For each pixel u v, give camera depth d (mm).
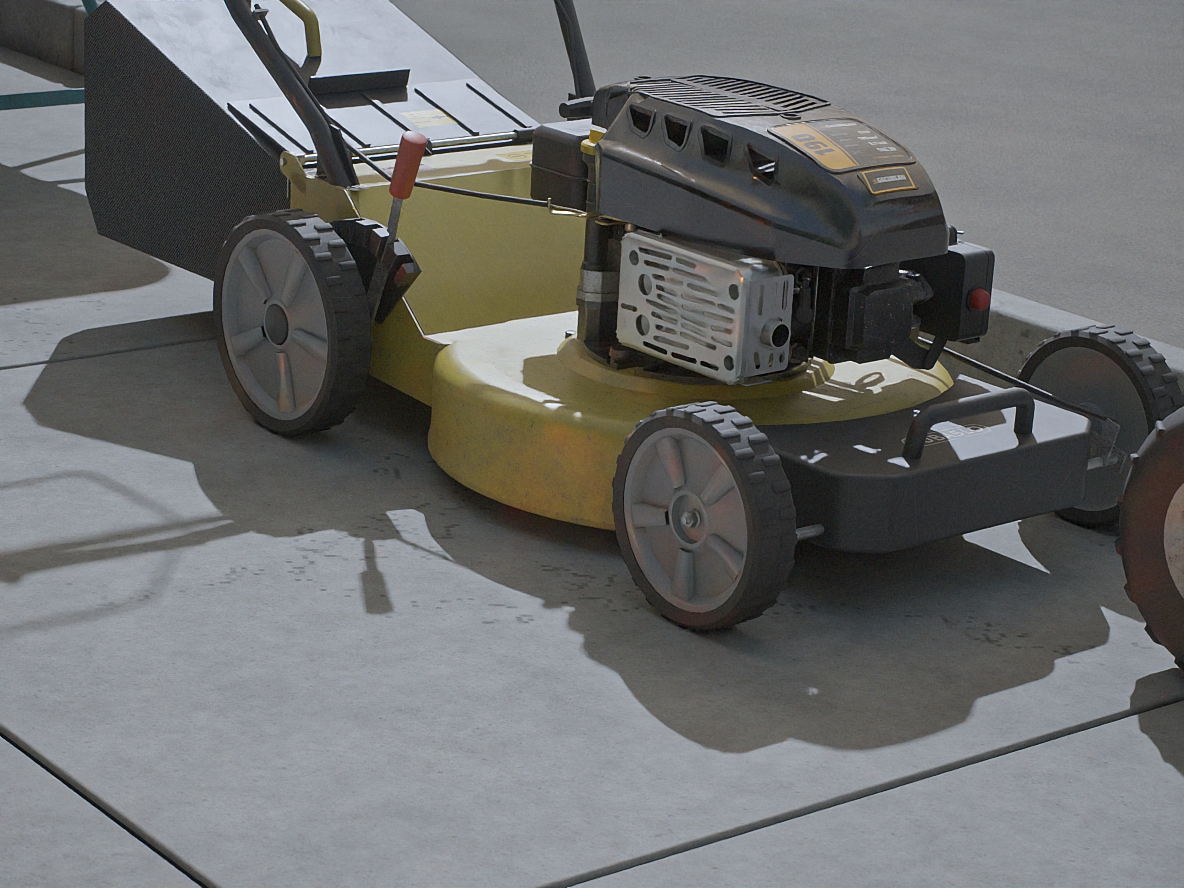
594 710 2359
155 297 3517
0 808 2124
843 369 2904
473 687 2393
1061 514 2887
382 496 2847
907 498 2550
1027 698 2434
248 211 3175
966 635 2567
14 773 2184
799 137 2694
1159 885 2103
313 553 2681
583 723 2333
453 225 3048
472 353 2879
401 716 2327
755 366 2845
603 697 2387
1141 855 2151
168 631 2476
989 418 2716
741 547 2486
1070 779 2277
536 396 2748
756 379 2669
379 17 3497
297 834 2109
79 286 3548
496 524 2785
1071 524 2877
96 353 3275
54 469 2873
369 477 2901
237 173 3181
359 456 2964
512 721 2329
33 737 2249
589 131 2946
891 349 2770
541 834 2131
